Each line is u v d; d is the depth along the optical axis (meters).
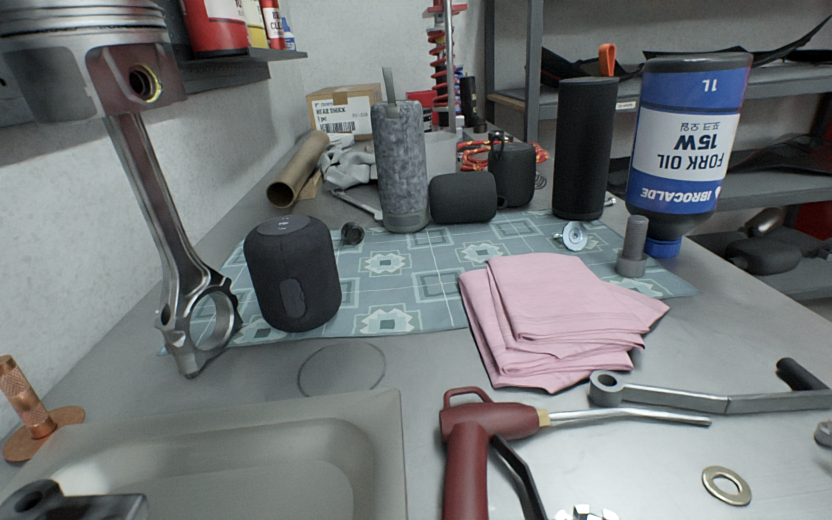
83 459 0.260
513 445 0.271
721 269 0.445
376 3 1.583
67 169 0.414
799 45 1.279
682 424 0.274
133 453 0.267
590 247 0.516
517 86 1.750
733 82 0.370
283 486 0.254
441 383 0.327
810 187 1.421
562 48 1.699
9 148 0.354
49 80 0.236
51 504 0.189
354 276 0.499
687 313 0.381
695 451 0.256
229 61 0.735
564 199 0.584
